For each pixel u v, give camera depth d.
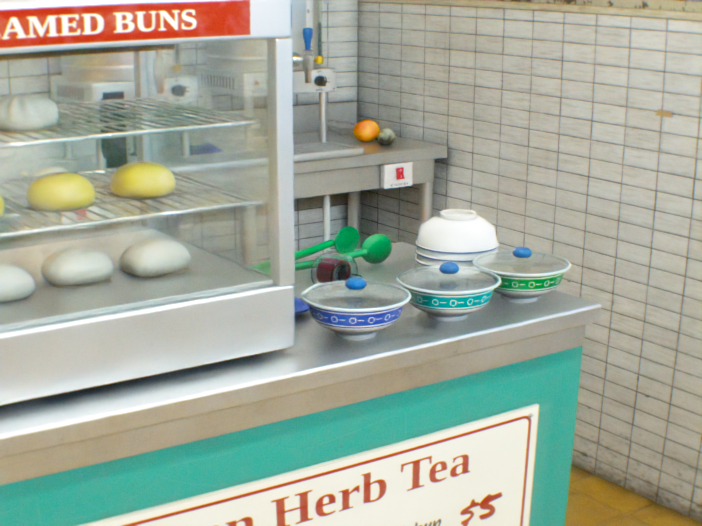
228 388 1.190
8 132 1.108
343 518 1.360
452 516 1.470
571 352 1.520
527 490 1.542
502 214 2.825
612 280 2.560
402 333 1.370
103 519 1.171
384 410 1.356
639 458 2.588
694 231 2.337
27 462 1.101
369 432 1.353
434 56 2.918
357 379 1.316
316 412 1.297
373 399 1.341
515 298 1.493
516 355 1.457
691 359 2.407
